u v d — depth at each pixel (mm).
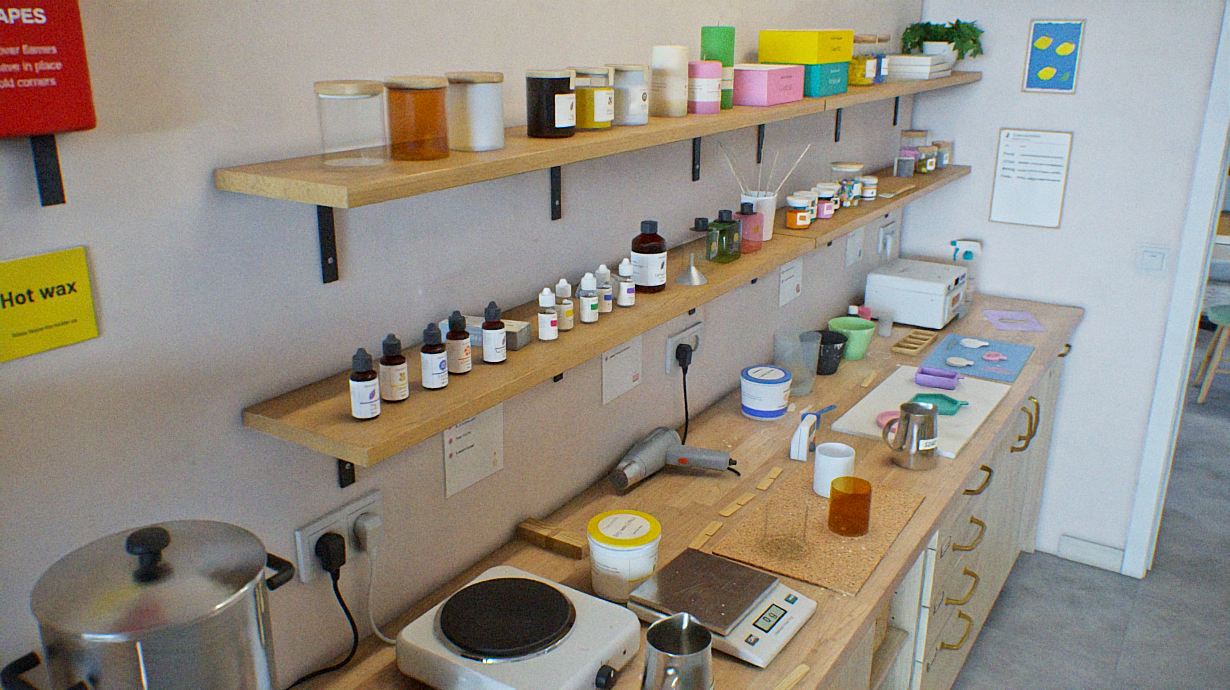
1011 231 3331
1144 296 3165
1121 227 3149
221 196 1185
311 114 1275
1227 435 4543
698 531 1845
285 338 1302
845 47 2274
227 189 1161
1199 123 2964
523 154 1299
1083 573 3416
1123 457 3325
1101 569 3441
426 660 1376
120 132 1067
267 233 1250
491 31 1536
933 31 3105
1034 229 3290
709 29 1868
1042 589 3320
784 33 2186
